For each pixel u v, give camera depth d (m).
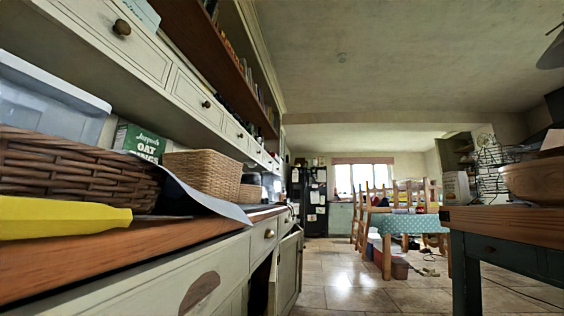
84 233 0.097
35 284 0.066
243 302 0.414
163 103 0.440
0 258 0.056
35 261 0.067
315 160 4.261
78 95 0.239
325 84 1.834
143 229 0.141
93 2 0.225
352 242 2.608
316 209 3.945
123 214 0.128
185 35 0.665
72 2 0.198
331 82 1.791
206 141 0.780
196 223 0.218
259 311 0.682
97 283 0.105
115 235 0.114
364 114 2.345
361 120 2.337
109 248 0.106
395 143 3.819
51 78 0.201
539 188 0.388
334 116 2.428
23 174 0.083
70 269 0.082
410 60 1.348
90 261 0.093
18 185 0.082
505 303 1.017
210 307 0.233
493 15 0.860
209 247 0.247
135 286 0.126
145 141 0.543
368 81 1.709
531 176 0.401
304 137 3.798
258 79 1.523
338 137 3.690
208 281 0.235
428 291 1.331
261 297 0.801
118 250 0.113
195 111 0.542
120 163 0.144
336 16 1.045
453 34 1.040
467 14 0.888
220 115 0.708
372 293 1.399
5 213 0.060
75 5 0.202
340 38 1.224
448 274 1.544
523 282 1.255
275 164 1.779
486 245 0.584
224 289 0.279
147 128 0.615
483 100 1.745
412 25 1.032
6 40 0.201
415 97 1.881
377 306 1.195
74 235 0.093
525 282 1.250
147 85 0.357
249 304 0.632
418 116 2.178
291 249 1.123
